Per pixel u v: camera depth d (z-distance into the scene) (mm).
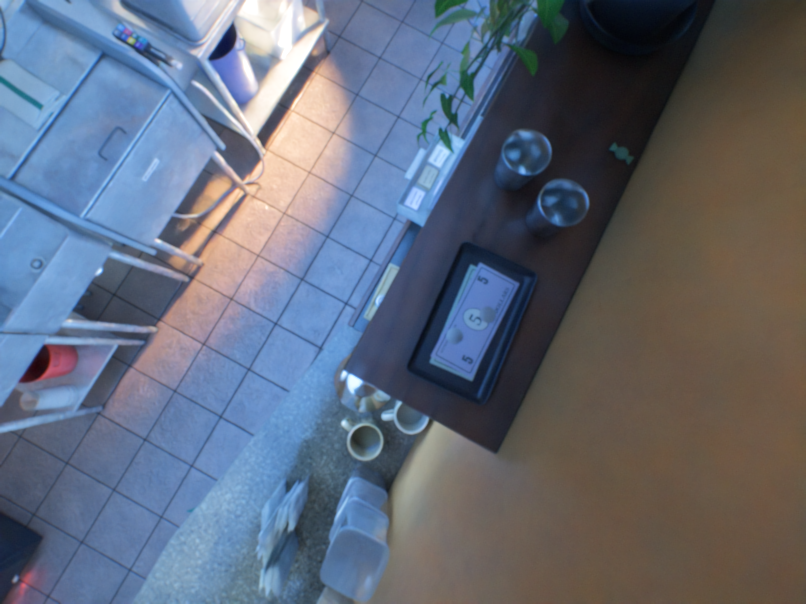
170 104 1331
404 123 2251
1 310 1332
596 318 430
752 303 244
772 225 261
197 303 2072
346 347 1085
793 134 286
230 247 2118
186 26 1337
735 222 297
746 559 175
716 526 195
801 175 259
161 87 1305
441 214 529
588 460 317
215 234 2123
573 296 526
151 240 1580
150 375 2015
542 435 410
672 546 211
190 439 1982
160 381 2013
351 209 2173
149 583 989
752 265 259
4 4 1218
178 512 1936
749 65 399
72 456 1949
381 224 2169
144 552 1907
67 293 1348
